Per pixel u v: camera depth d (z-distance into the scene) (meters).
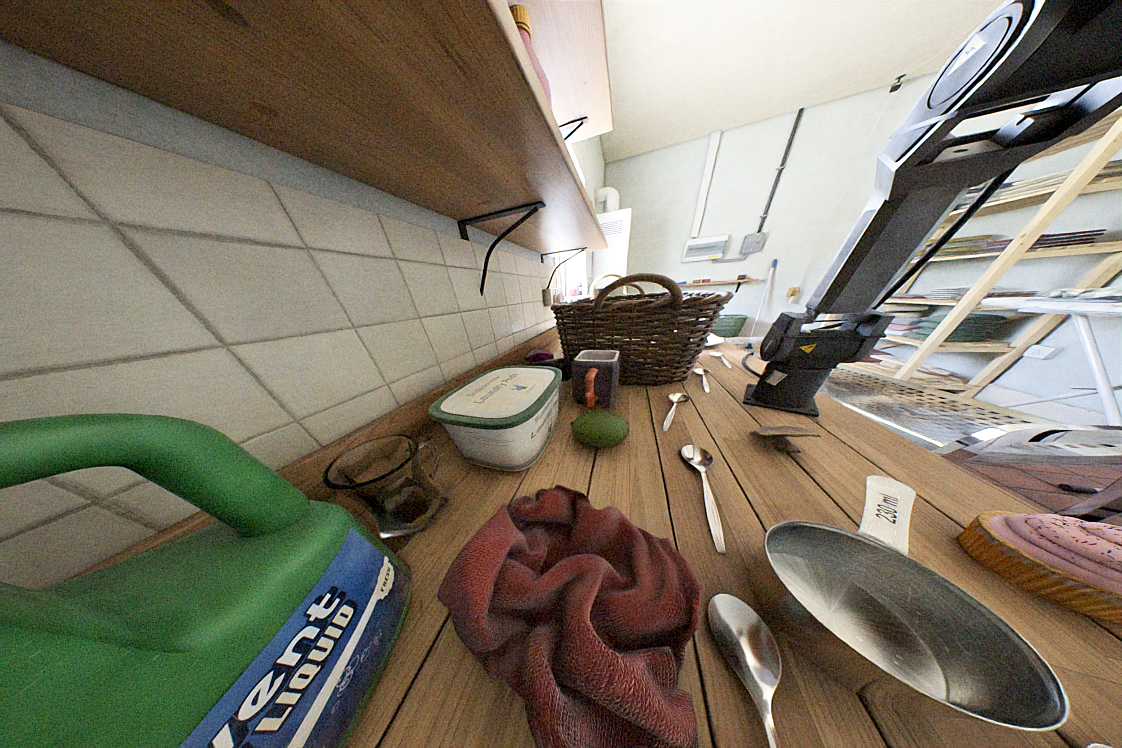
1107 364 1.140
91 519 0.141
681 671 0.119
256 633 0.077
